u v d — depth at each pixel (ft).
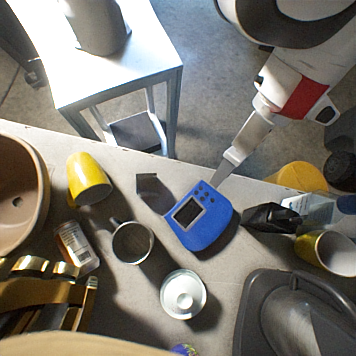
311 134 5.355
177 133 5.094
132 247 1.558
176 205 1.542
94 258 1.394
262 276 1.449
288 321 1.109
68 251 1.331
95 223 1.597
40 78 5.017
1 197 1.563
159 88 5.361
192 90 5.410
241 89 5.522
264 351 1.337
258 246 1.633
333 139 4.896
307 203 1.314
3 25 4.725
